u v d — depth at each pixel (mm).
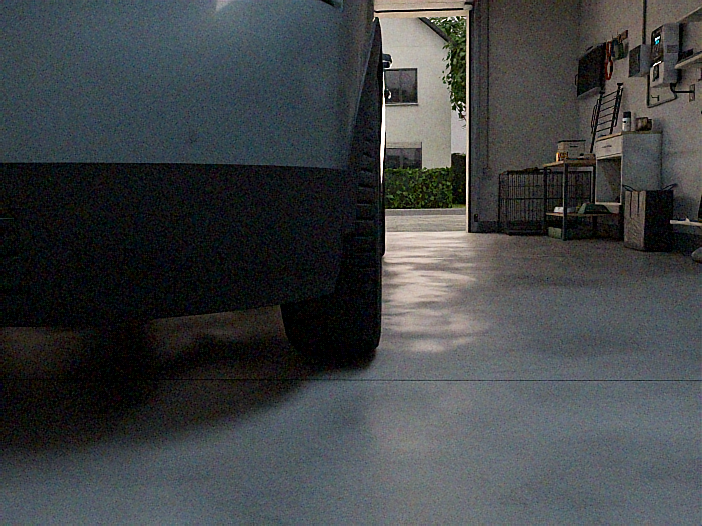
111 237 928
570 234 5857
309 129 1103
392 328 2004
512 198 6467
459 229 7846
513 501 861
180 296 1024
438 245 5349
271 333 1955
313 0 1097
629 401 1269
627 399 1281
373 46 1374
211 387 1403
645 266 3604
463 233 7002
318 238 1173
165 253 969
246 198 1017
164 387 1407
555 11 6890
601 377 1437
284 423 1172
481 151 7065
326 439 1092
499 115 7020
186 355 1694
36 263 914
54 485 929
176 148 942
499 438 1085
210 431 1137
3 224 878
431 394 1331
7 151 870
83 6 888
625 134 4850
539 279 3114
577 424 1146
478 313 2239
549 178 6430
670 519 808
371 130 1391
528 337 1851
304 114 1089
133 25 908
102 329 2051
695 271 3344
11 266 908
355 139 1262
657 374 1455
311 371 1521
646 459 991
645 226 4477
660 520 806
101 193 909
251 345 1799
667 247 4469
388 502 864
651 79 4725
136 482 935
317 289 1249
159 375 1504
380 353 1686
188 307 1060
